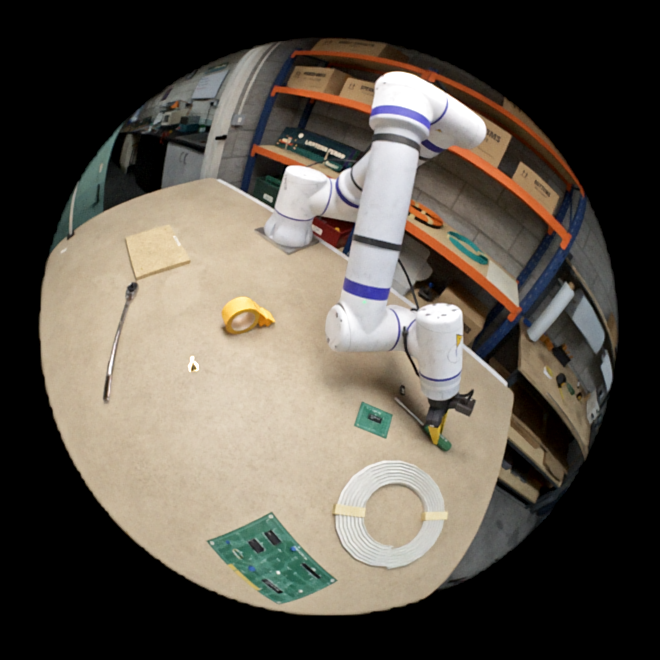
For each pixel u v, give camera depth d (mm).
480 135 446
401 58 859
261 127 1432
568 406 1018
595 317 1019
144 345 571
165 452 435
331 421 622
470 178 1322
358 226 514
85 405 393
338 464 553
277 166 2048
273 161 1965
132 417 447
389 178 451
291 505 458
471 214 1439
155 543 266
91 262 650
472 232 1492
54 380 352
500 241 1402
